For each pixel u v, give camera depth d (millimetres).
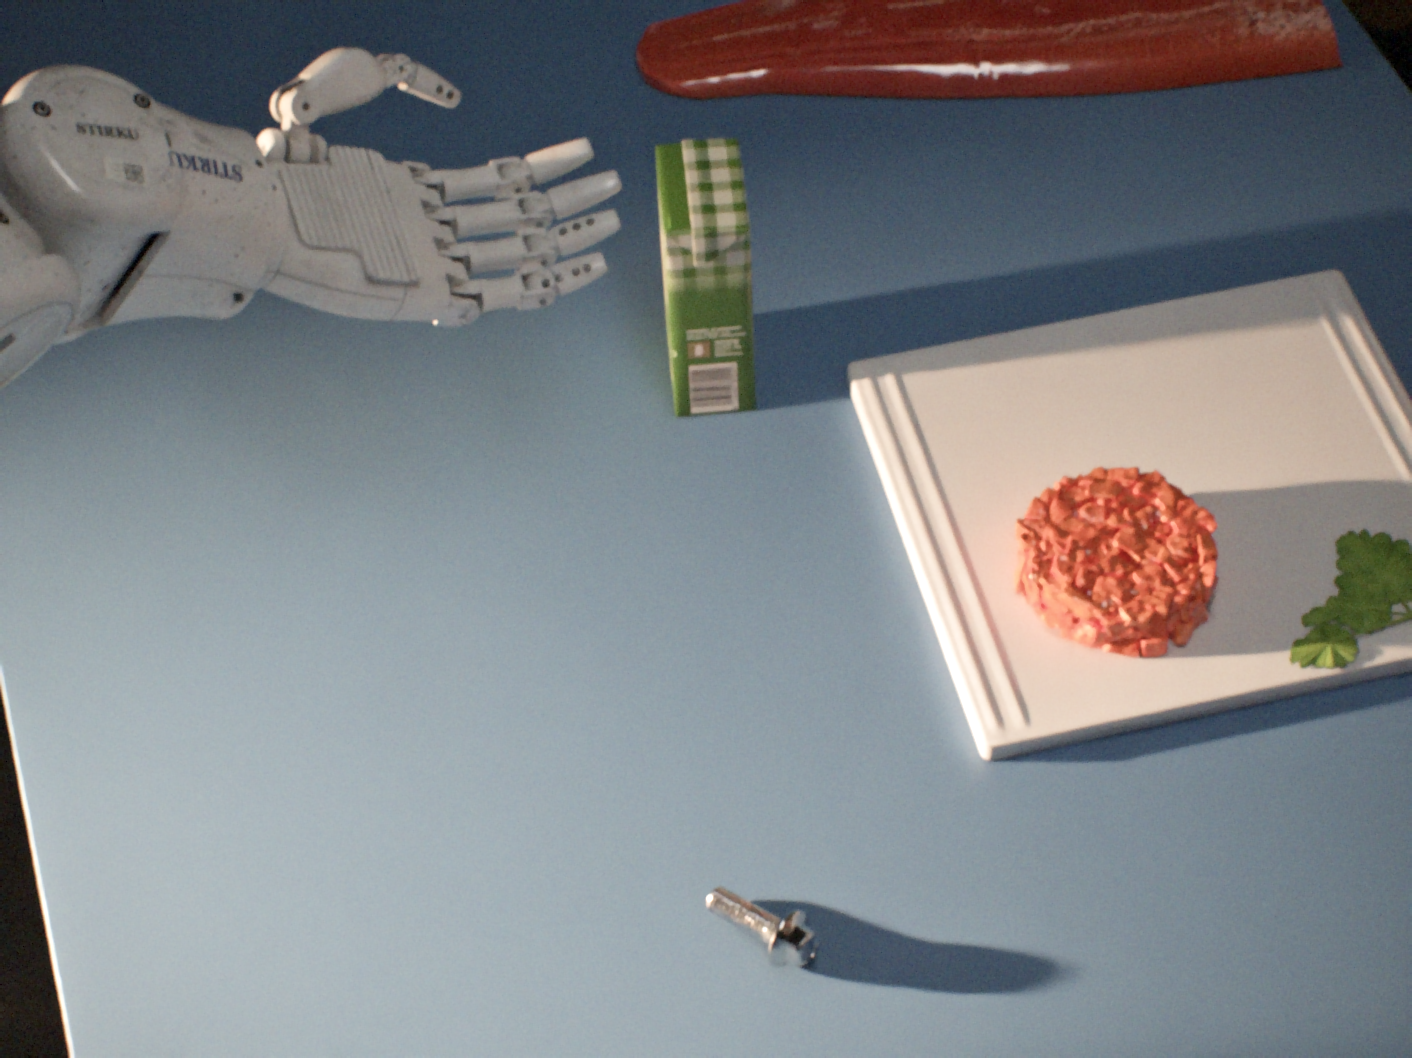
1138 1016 1091
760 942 1120
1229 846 1142
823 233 1391
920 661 1211
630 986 1108
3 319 971
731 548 1257
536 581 1249
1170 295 1353
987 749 1168
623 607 1237
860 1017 1095
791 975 1109
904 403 1295
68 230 1019
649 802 1167
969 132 1437
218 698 1212
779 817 1159
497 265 1176
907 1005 1098
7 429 1323
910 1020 1093
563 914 1132
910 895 1132
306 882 1147
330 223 1118
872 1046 1086
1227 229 1383
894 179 1416
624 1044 1091
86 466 1305
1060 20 1460
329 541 1269
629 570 1251
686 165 1243
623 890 1138
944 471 1267
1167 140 1428
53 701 1214
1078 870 1137
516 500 1281
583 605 1239
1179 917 1120
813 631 1224
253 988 1114
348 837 1161
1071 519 1214
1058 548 1203
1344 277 1357
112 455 1309
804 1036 1090
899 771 1173
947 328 1344
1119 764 1171
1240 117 1437
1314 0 1460
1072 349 1315
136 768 1188
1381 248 1370
